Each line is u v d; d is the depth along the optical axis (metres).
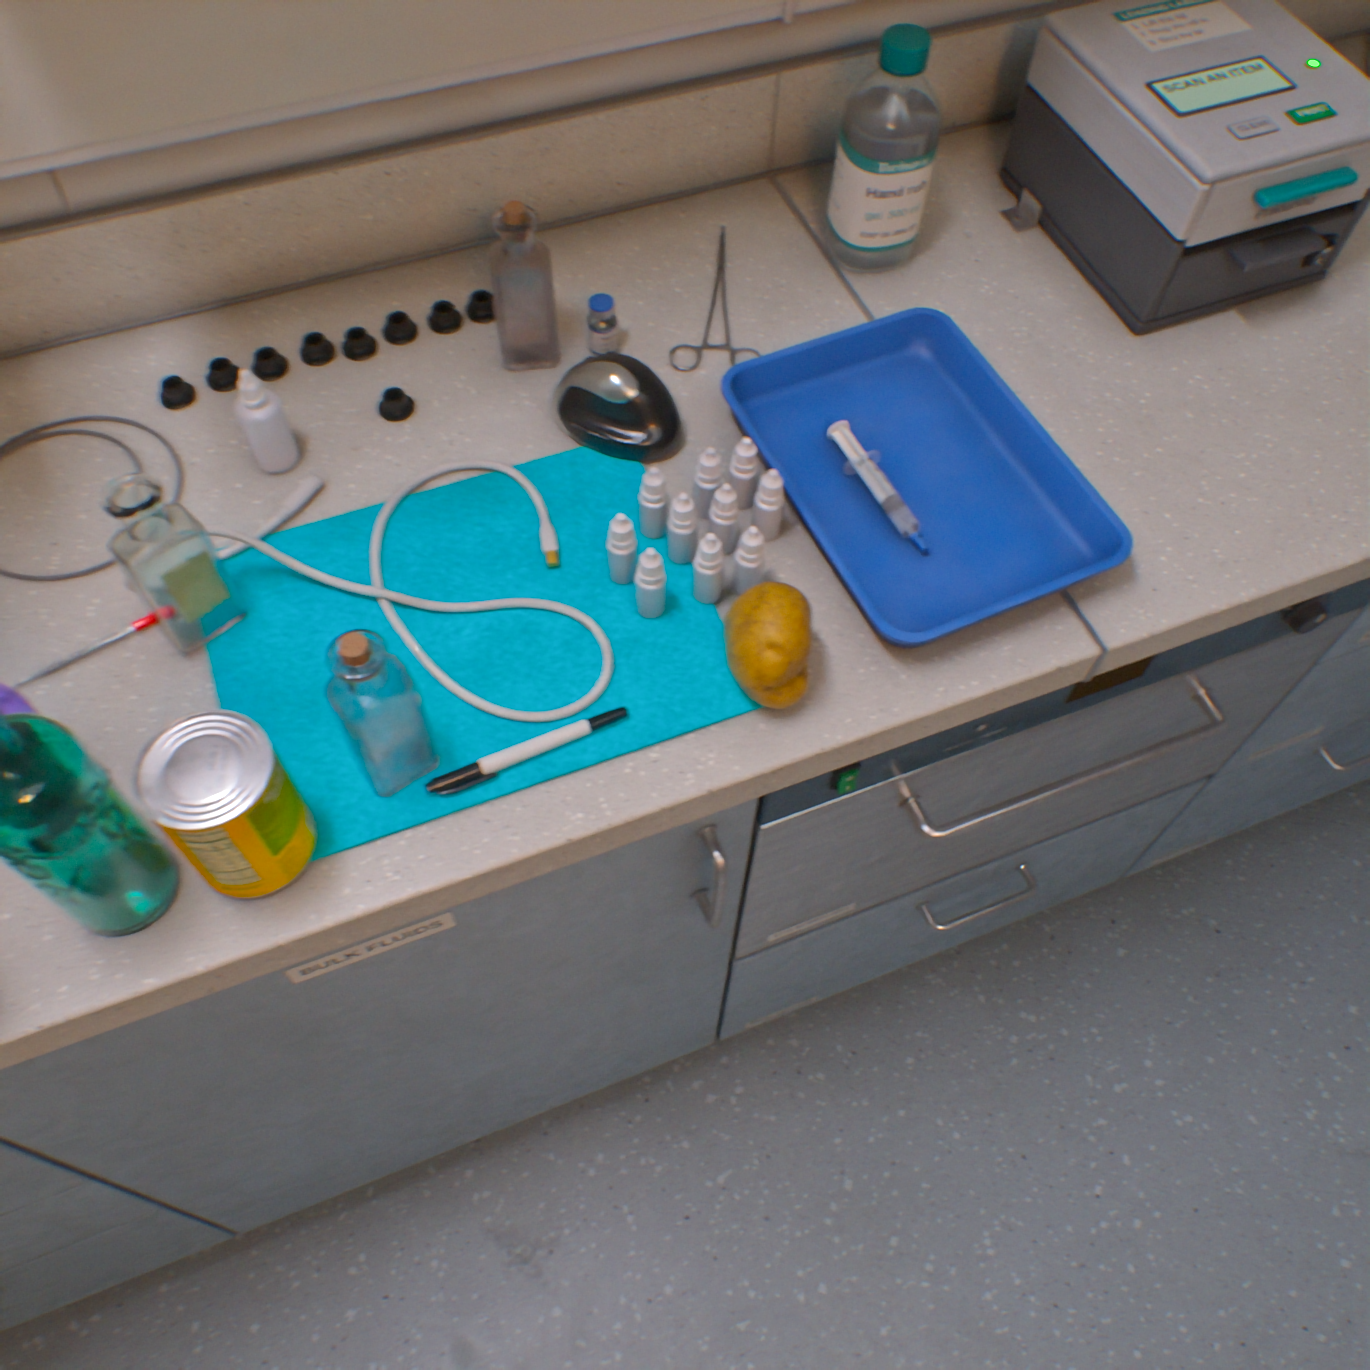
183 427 0.921
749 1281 1.417
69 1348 1.368
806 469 0.905
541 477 0.895
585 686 0.797
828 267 1.035
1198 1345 1.389
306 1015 0.868
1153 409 0.949
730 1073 1.546
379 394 0.944
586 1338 1.382
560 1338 1.382
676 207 1.075
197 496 0.885
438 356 0.968
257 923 0.709
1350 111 0.901
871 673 0.811
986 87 1.118
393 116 0.931
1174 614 0.842
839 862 1.054
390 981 0.876
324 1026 0.900
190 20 0.786
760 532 0.863
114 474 0.895
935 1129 1.513
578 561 0.854
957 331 0.943
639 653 0.812
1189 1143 1.509
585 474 0.898
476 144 0.966
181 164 0.899
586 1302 1.402
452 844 0.738
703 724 0.783
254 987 0.791
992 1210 1.463
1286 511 0.895
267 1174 1.172
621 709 0.777
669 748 0.777
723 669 0.806
